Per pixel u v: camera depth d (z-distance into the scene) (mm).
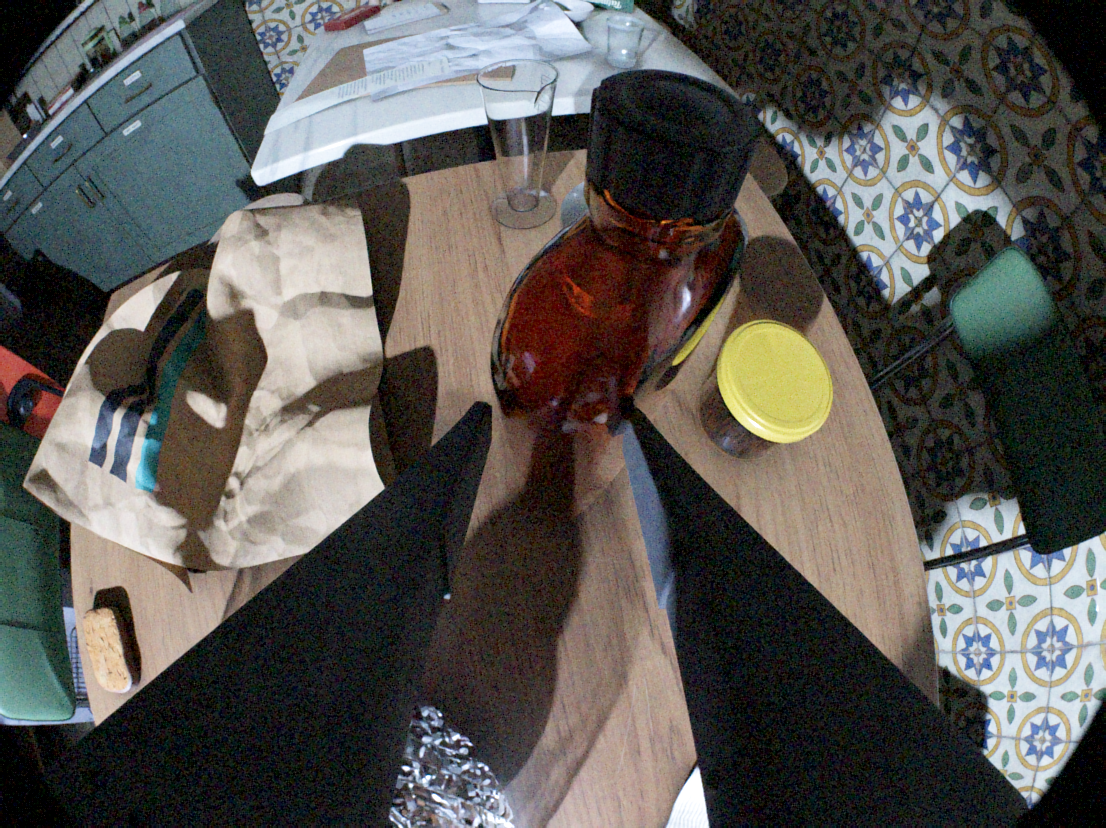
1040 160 242
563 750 201
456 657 220
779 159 807
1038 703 264
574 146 1440
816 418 202
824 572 233
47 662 207
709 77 445
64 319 1255
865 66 511
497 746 201
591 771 195
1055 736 181
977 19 200
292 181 1348
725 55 940
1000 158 321
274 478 237
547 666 219
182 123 772
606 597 233
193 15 512
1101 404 236
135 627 209
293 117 418
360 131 394
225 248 255
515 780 193
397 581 55
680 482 85
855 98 583
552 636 225
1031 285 270
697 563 62
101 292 1153
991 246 409
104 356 194
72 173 652
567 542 244
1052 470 265
